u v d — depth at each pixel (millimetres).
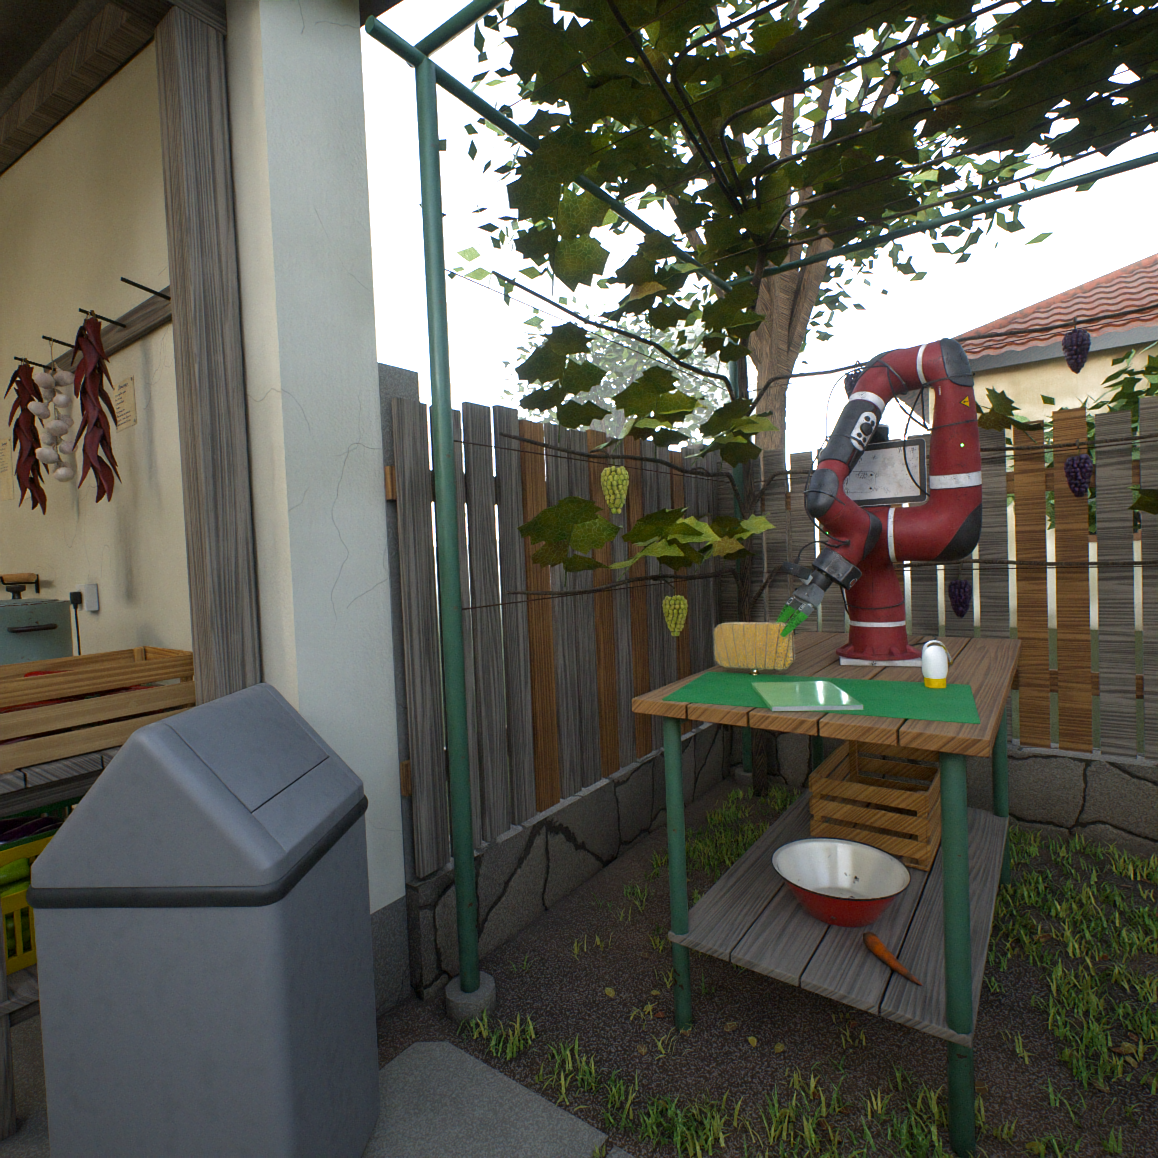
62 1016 930
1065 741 2301
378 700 1550
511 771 1864
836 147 2156
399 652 1595
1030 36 1505
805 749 2847
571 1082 1321
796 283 6793
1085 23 1591
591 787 2198
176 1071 922
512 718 1856
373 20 1359
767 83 1747
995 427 2298
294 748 1144
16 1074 1407
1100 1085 1254
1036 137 2072
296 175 1403
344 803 1145
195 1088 921
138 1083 926
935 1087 1271
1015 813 2399
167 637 1762
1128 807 2206
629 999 1558
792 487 2825
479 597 1758
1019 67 1700
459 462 1707
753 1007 1513
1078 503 2246
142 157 1704
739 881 1657
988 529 2406
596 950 1756
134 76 1708
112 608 1986
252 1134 918
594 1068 1355
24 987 1287
